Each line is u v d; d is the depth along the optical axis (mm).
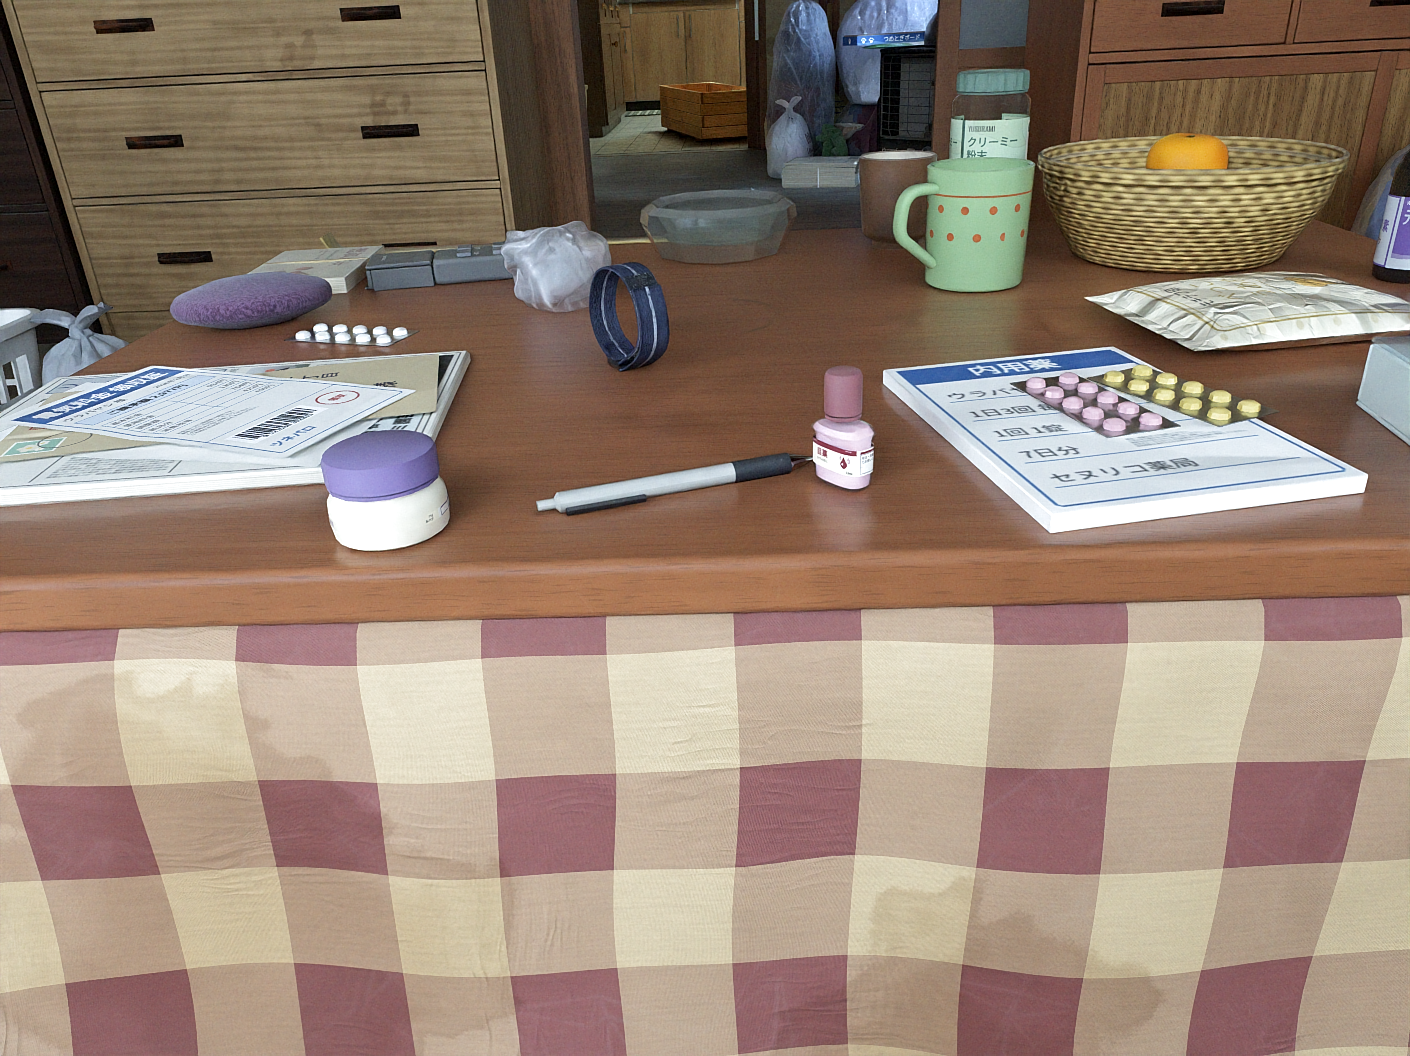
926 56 3914
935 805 462
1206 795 455
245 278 817
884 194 951
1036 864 468
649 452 541
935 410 552
